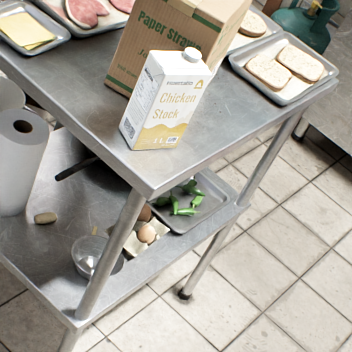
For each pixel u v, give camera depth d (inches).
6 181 63.06
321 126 116.35
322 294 100.03
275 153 74.02
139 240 69.04
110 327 83.35
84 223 69.23
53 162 73.34
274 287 97.53
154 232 68.89
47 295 62.03
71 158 74.71
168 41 50.79
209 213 75.34
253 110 59.95
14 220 66.33
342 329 96.83
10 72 52.93
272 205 109.27
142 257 68.99
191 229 74.05
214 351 86.48
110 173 75.32
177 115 49.95
